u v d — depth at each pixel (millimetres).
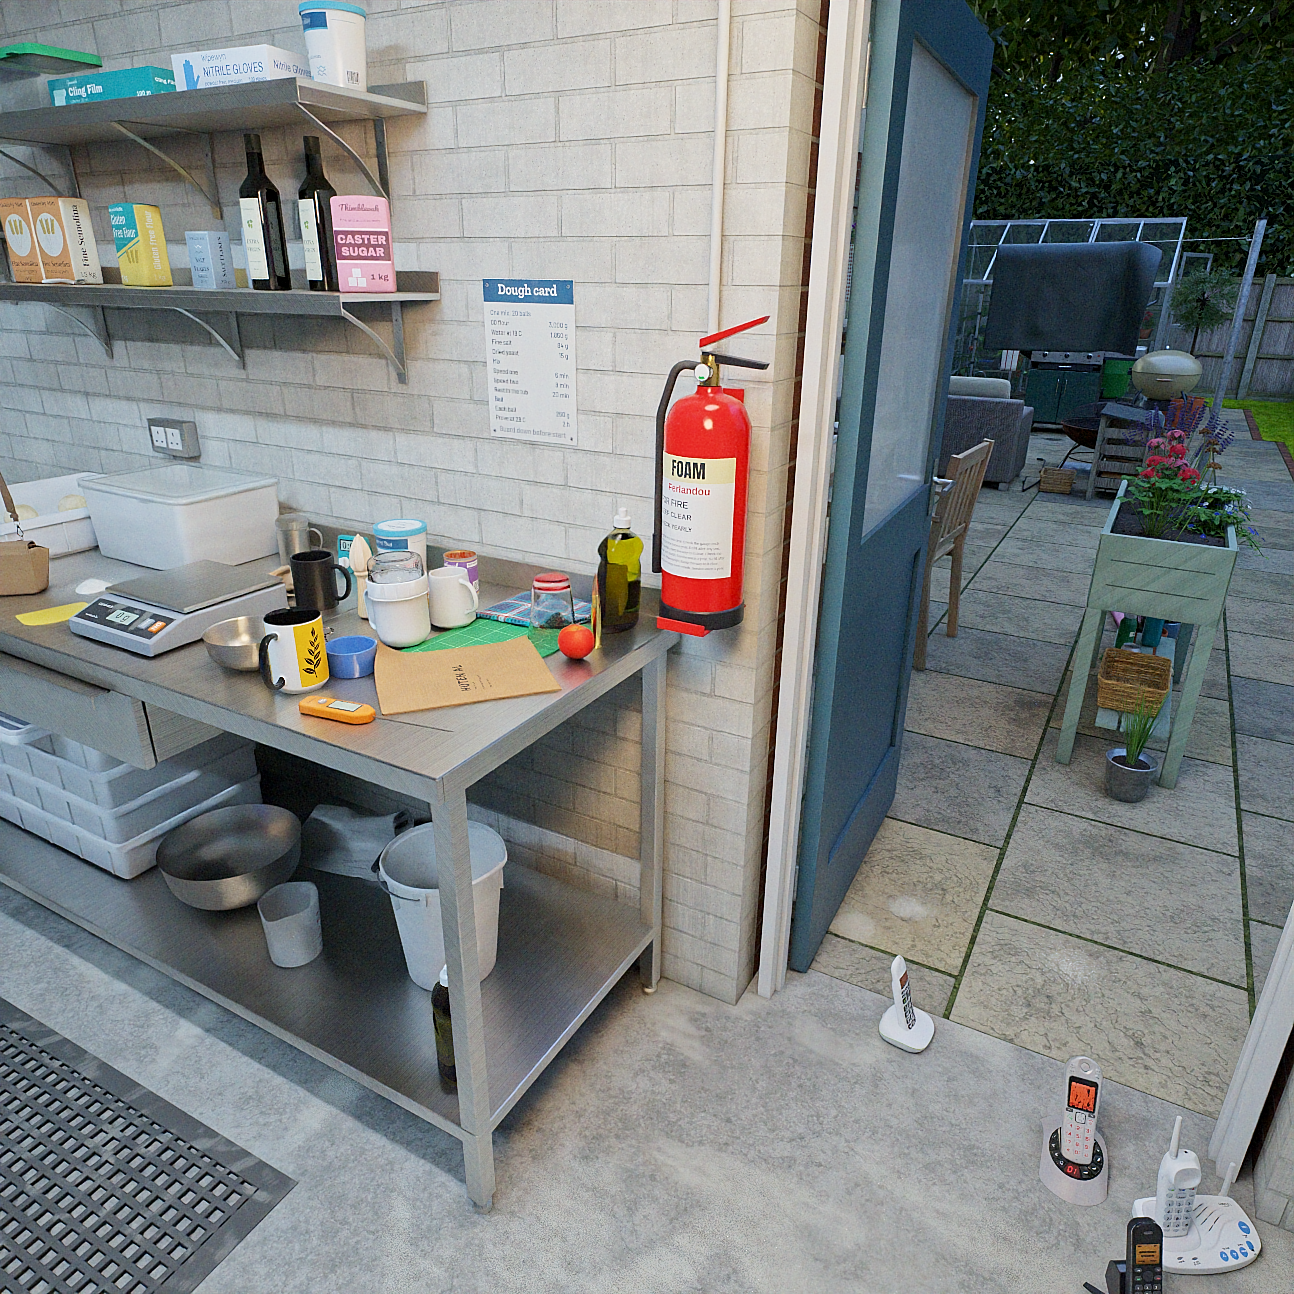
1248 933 2301
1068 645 4096
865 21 1380
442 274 1780
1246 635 4230
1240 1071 1619
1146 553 2749
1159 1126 1768
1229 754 3165
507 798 2186
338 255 1660
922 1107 1802
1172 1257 1509
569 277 1647
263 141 1889
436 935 1726
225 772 2287
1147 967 2180
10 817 2314
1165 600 2766
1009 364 9587
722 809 1877
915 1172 1671
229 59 1573
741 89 1397
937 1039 1963
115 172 2136
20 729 1925
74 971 2121
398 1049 1668
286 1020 1729
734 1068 1885
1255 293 12008
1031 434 9617
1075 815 2798
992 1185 1649
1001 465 6959
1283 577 5069
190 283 2126
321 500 2161
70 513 2091
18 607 1784
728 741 1813
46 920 2285
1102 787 2949
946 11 1655
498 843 1830
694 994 2077
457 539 1990
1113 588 2827
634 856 2043
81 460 2595
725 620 1562
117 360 2365
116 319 2312
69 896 2061
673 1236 1554
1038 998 2081
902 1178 1659
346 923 1987
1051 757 3130
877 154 1489
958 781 2973
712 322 1523
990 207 13939
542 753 2078
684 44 1417
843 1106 1802
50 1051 1893
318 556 1816
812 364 1543
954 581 4076
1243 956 2219
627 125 1503
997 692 3615
